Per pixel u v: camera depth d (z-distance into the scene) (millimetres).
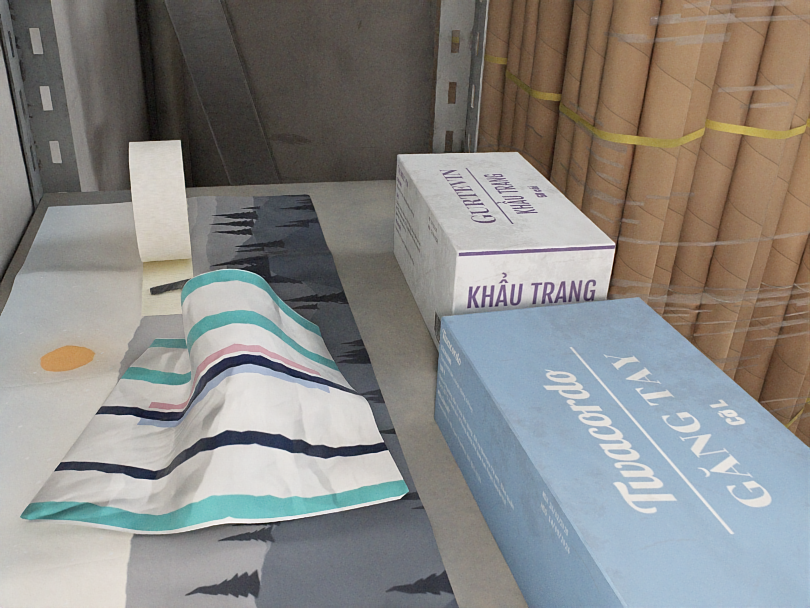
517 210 514
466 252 453
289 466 388
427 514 380
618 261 1216
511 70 1453
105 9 1326
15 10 663
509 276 467
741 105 1141
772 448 328
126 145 1488
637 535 280
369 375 485
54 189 740
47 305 546
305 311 554
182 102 2008
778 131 1139
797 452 326
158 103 1995
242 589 332
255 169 1080
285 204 736
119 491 375
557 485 302
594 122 1175
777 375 1403
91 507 362
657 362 385
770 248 1290
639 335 408
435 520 377
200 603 325
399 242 622
